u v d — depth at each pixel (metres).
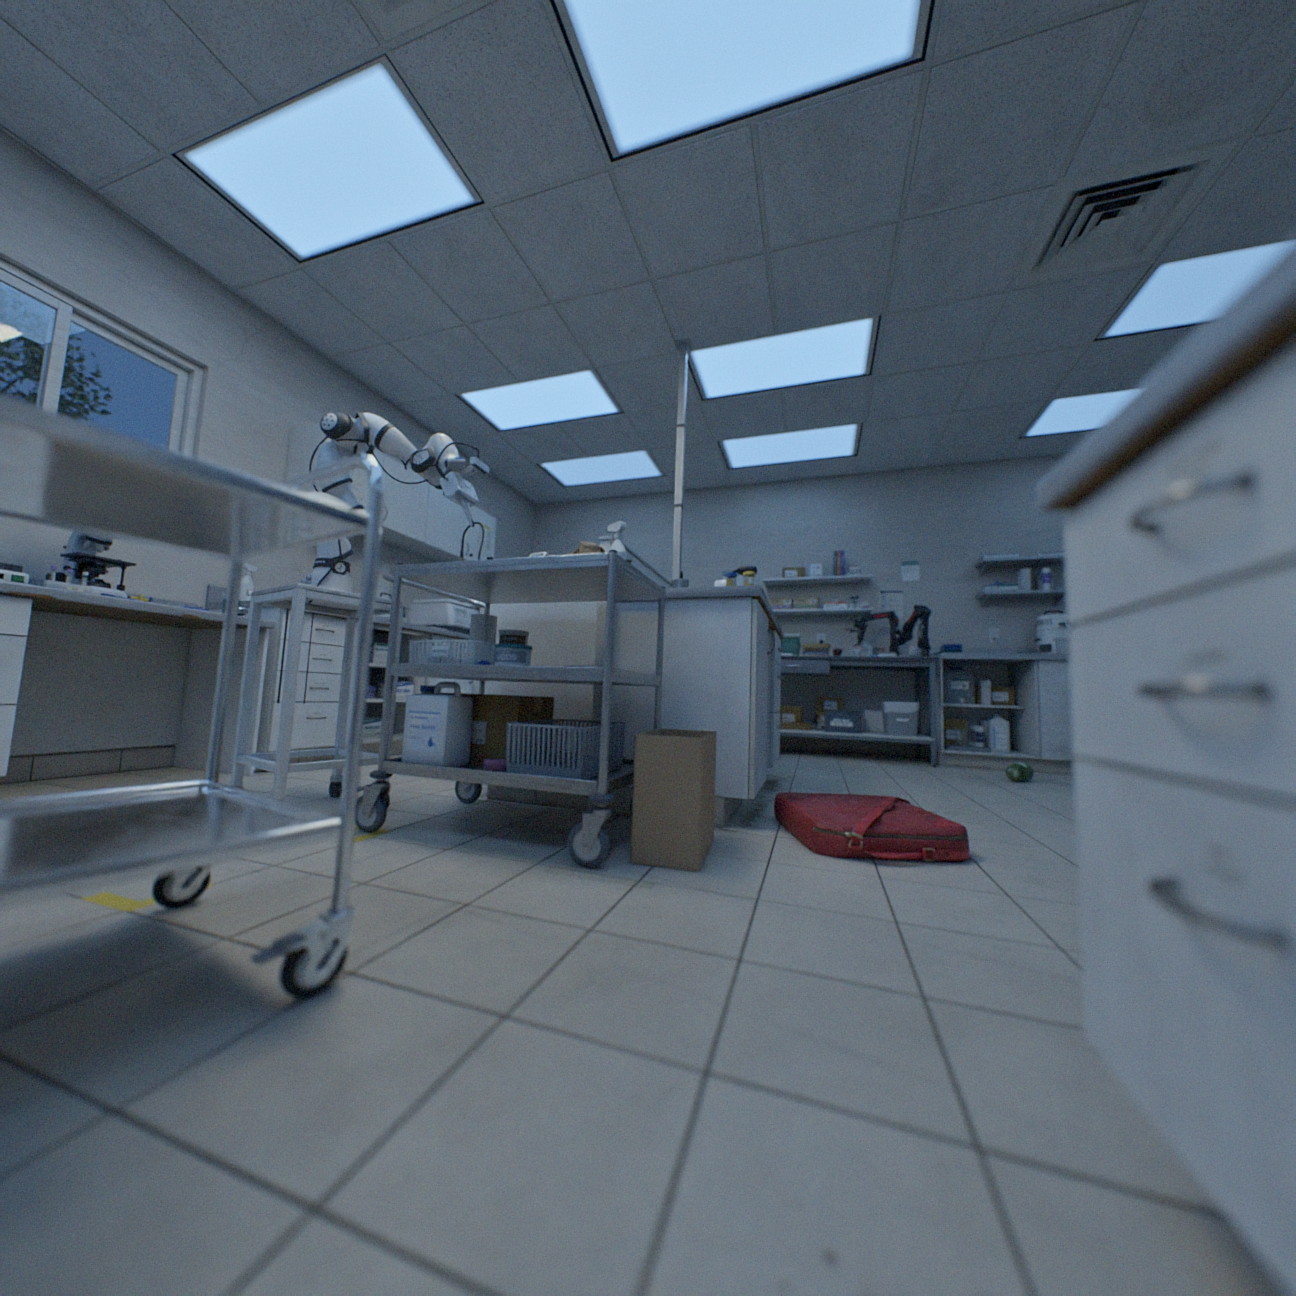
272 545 1.009
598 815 1.371
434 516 4.099
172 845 0.712
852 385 3.622
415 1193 0.479
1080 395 3.645
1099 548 0.541
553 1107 0.584
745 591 1.913
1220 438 0.379
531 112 1.988
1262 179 2.133
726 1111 0.588
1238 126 1.944
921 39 1.736
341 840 0.813
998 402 3.757
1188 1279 0.431
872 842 1.543
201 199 2.401
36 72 1.918
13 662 1.764
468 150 2.138
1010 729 4.366
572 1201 0.477
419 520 3.945
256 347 3.102
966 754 4.035
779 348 3.287
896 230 2.430
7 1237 0.429
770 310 2.953
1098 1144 0.562
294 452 3.266
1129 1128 0.585
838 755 4.567
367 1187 0.483
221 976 0.816
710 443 4.526
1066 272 2.629
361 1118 0.559
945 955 0.975
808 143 2.061
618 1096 0.603
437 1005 0.763
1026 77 1.819
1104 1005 0.527
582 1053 0.673
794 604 4.892
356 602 1.858
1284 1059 0.325
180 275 2.730
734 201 2.313
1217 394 0.388
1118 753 0.505
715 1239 0.448
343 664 2.165
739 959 0.935
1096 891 0.543
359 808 1.653
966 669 4.531
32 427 0.550
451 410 4.148
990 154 2.076
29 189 2.206
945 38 1.721
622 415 4.130
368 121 2.053
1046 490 0.609
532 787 1.460
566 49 1.793
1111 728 0.517
